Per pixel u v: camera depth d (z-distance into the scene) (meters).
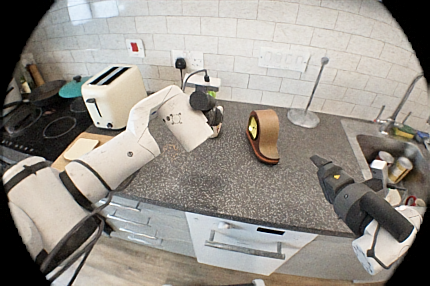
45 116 0.839
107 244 1.266
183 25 0.758
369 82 0.761
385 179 0.361
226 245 0.653
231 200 0.560
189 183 0.599
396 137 0.789
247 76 0.865
